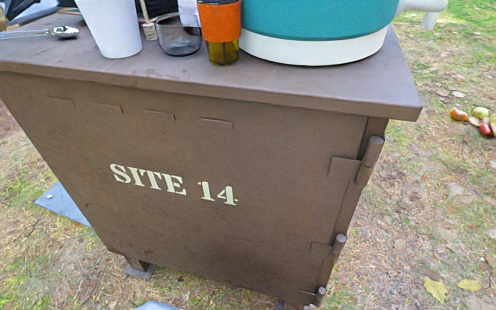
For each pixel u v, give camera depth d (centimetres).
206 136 46.4
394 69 38.8
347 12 34.3
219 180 53.2
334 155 41.8
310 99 34.9
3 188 137.6
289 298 80.1
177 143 49.5
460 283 98.0
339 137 39.5
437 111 177.6
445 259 104.8
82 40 50.7
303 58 38.8
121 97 45.8
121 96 45.6
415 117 32.8
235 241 66.9
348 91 34.6
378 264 104.1
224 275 81.8
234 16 36.4
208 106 42.1
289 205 52.5
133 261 98.8
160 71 40.2
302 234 57.5
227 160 48.9
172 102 43.5
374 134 38.2
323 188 47.1
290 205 52.4
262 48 40.5
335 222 52.2
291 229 57.4
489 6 344.7
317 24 35.1
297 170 45.9
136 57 44.3
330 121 38.2
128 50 43.8
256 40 40.4
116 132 52.0
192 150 49.6
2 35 52.3
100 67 41.8
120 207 71.3
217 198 57.2
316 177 45.8
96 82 42.8
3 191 136.1
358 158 41.6
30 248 112.8
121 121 49.6
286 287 75.9
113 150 56.0
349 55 39.0
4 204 129.9
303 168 45.3
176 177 56.2
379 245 109.8
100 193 69.2
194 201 60.3
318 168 44.4
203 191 56.9
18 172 145.7
